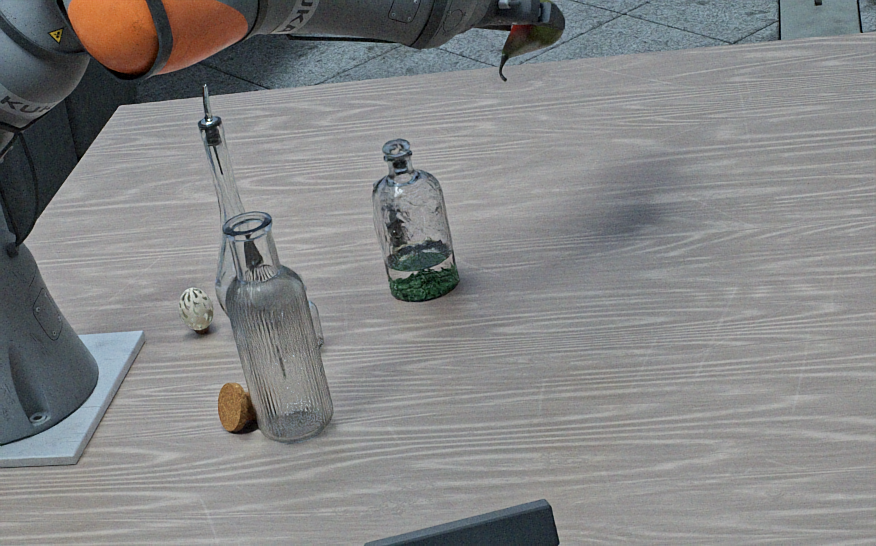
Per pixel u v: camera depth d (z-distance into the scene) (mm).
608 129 2923
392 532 2140
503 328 2475
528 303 2518
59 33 2140
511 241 2672
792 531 2012
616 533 2065
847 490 2054
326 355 2496
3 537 2264
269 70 5402
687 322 2408
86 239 2920
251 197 2941
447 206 2798
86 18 2031
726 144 2810
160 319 2660
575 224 2681
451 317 2523
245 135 3146
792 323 2361
